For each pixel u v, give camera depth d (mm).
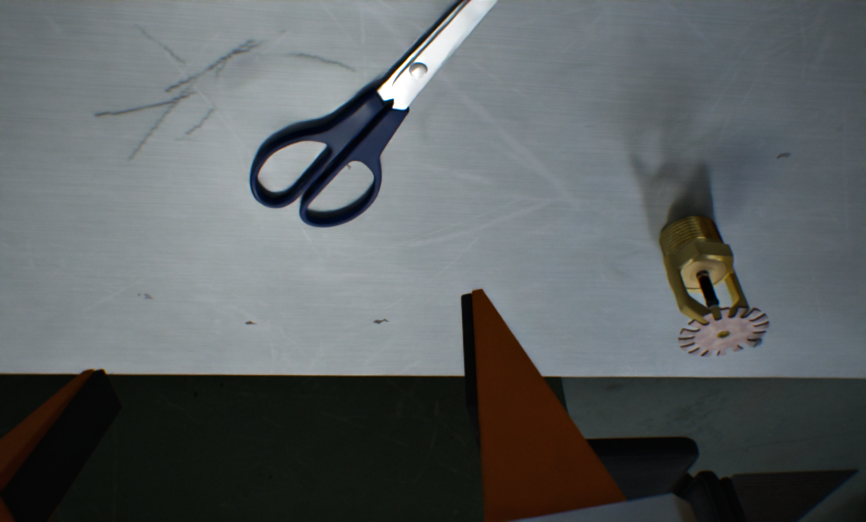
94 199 310
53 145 286
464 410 842
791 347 438
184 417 797
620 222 343
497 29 260
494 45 265
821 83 288
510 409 93
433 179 314
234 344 398
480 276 367
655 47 270
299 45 260
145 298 363
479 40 263
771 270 379
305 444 794
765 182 328
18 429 120
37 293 354
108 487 741
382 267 356
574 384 2013
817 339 433
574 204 331
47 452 116
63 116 276
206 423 796
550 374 444
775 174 325
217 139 289
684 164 317
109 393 136
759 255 368
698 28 265
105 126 281
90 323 375
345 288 367
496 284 373
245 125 285
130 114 278
